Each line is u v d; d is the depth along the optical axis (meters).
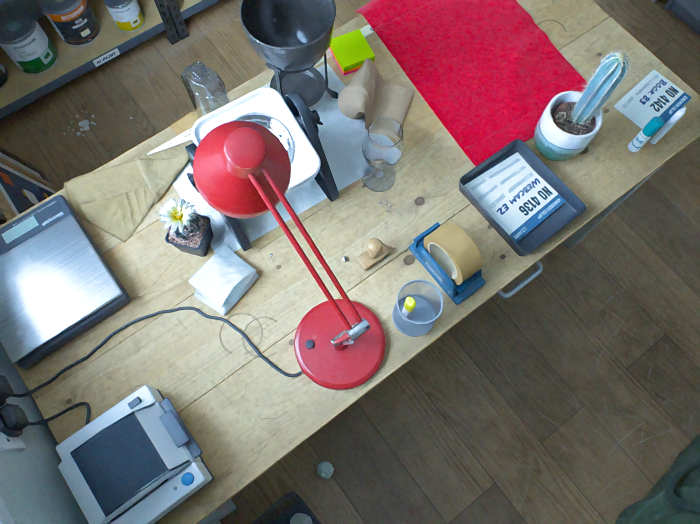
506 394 1.739
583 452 1.684
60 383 0.993
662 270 1.887
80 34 1.969
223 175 0.698
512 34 1.269
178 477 0.874
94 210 1.099
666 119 1.201
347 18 2.230
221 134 0.716
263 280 1.065
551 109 1.119
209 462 0.953
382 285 1.065
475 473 1.659
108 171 1.136
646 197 1.980
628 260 1.898
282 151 0.751
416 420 1.708
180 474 0.875
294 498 1.498
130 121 2.051
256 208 0.746
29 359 0.973
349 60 1.207
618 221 1.947
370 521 1.610
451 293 1.037
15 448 0.851
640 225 1.943
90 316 0.999
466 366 1.766
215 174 0.706
